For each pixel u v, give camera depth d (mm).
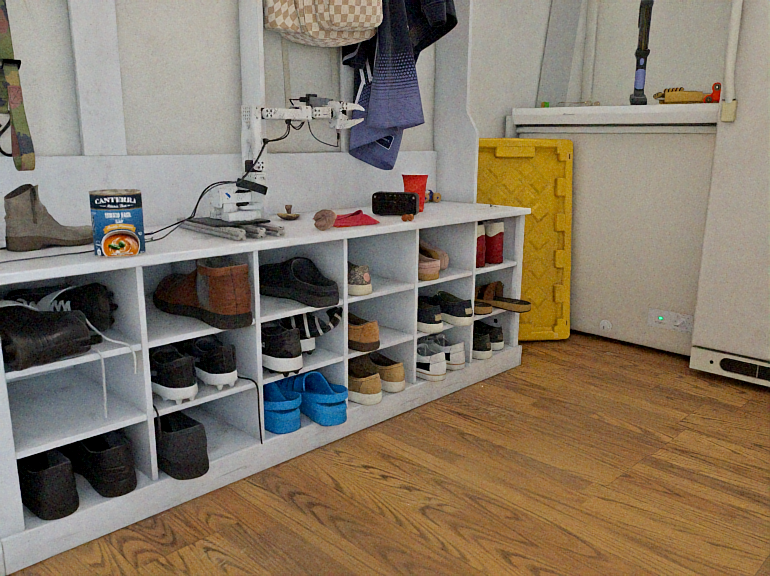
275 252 1733
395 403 1745
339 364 1617
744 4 1803
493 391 1932
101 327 1248
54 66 1384
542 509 1321
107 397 1334
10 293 1332
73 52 1388
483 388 1954
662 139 2151
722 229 1933
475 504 1337
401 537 1224
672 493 1384
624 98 2767
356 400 1665
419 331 1804
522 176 2341
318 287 1473
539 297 2391
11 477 1097
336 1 1605
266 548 1188
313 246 1617
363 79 1882
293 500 1345
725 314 1964
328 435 1589
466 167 2160
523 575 1121
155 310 1455
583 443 1608
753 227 1874
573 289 2465
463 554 1176
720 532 1249
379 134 1906
